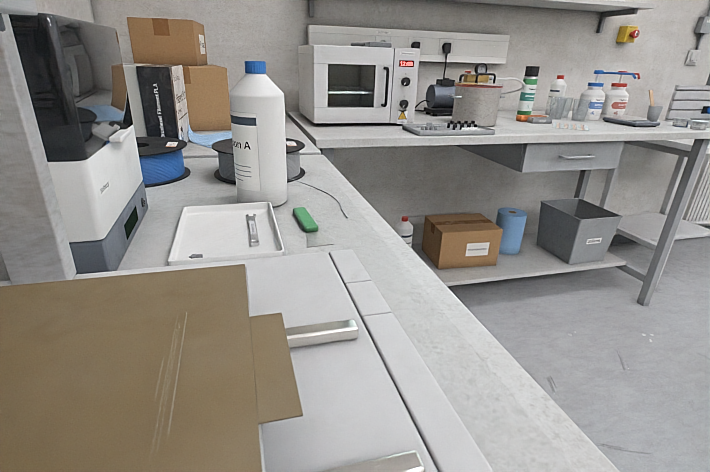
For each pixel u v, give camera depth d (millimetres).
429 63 2061
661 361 1760
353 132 1468
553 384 1615
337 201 768
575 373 1676
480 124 1672
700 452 1350
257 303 321
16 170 297
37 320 235
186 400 184
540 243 2366
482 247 2078
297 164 905
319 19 1854
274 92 659
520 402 329
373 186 2244
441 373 356
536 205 2585
